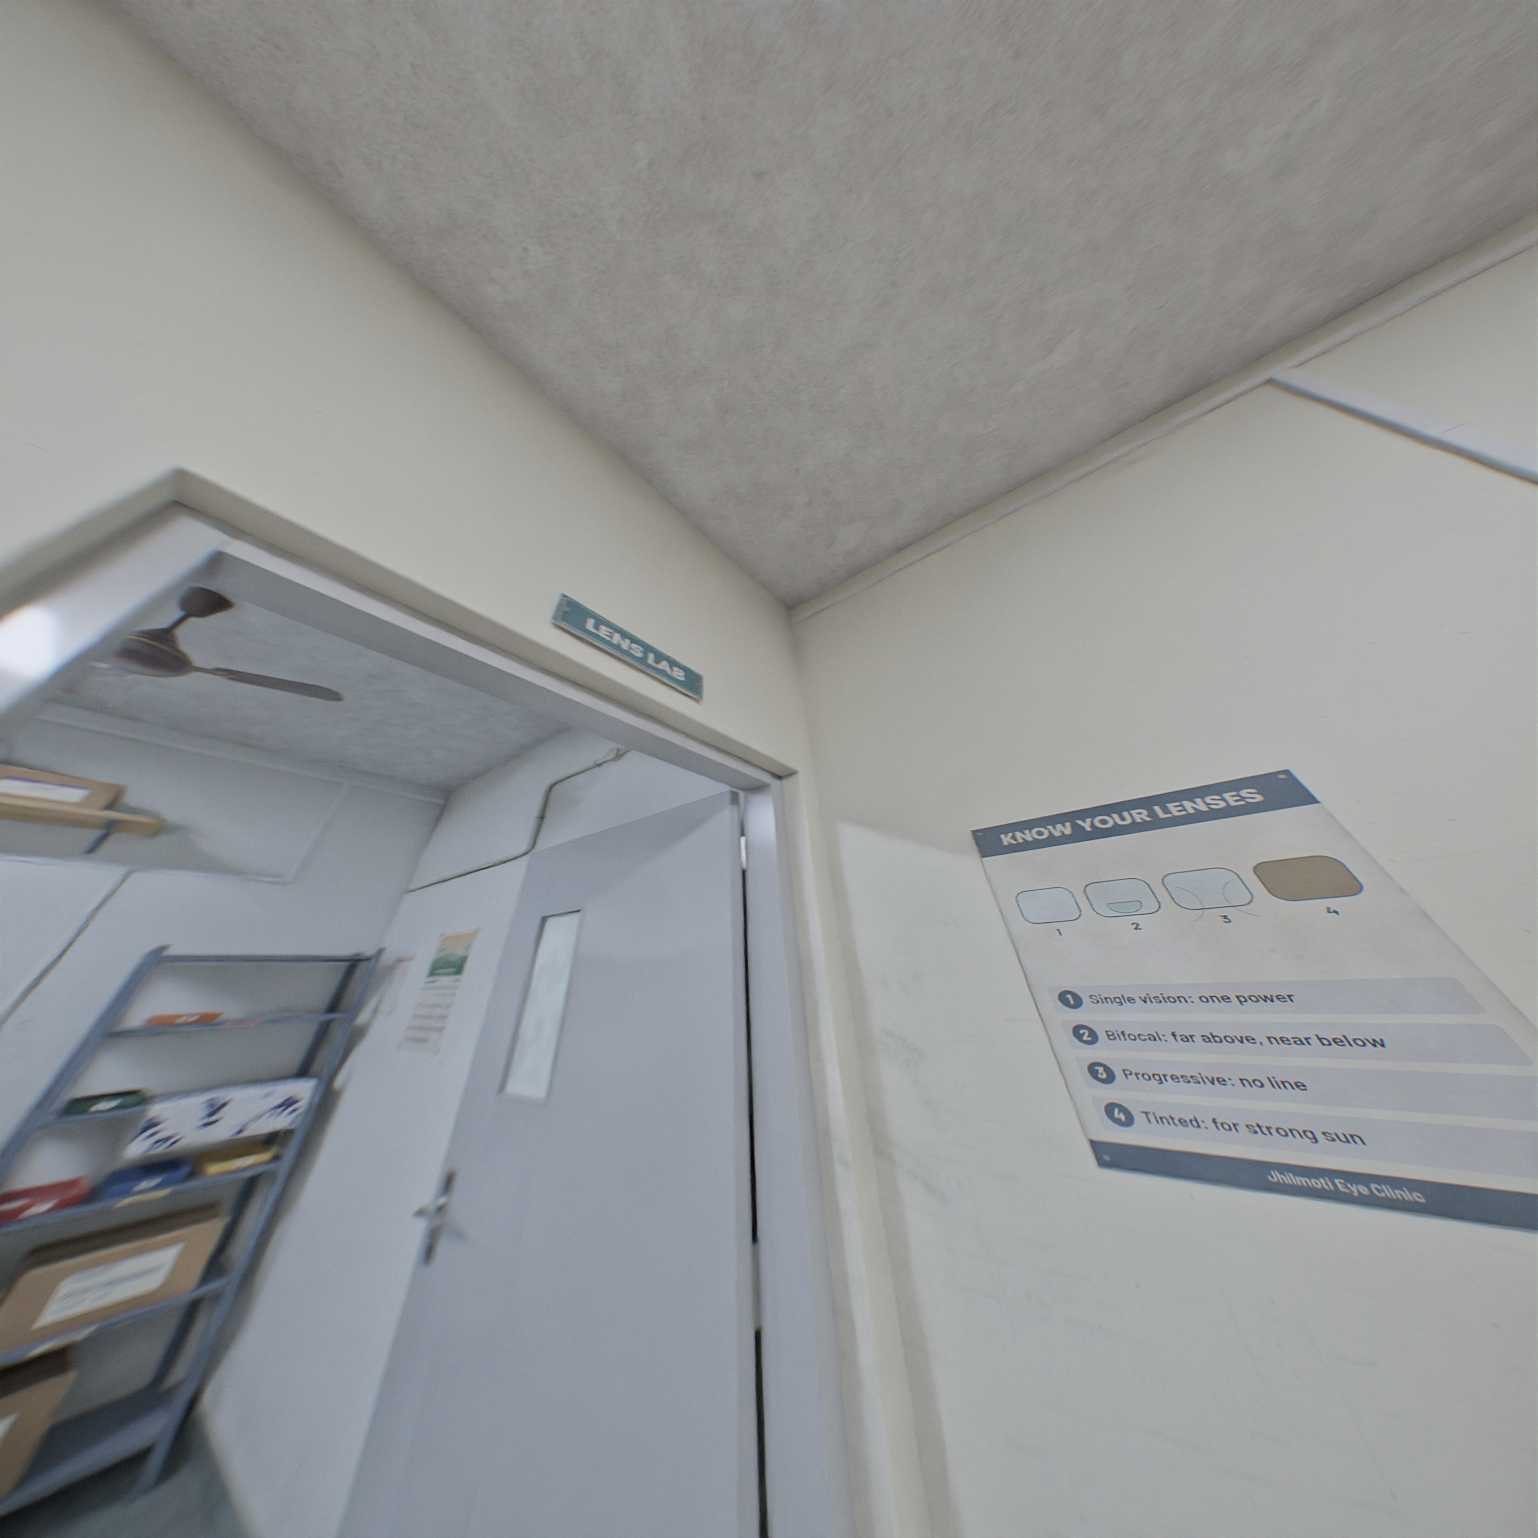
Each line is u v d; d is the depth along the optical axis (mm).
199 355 495
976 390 1053
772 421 1094
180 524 459
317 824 2466
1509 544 643
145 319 470
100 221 479
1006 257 857
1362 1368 434
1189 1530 446
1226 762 713
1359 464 802
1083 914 722
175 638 1372
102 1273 1381
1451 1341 417
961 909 837
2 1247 1436
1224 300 927
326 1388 1184
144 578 421
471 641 654
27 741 1885
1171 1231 535
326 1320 1307
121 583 408
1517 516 652
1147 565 943
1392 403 806
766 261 849
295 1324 1379
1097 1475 488
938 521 1357
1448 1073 477
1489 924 508
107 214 487
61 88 509
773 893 957
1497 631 610
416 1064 1678
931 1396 582
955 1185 663
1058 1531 486
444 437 721
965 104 703
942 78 682
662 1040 910
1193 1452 463
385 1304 1204
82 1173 1581
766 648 1341
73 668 383
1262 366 1006
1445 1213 443
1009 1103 671
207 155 618
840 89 687
